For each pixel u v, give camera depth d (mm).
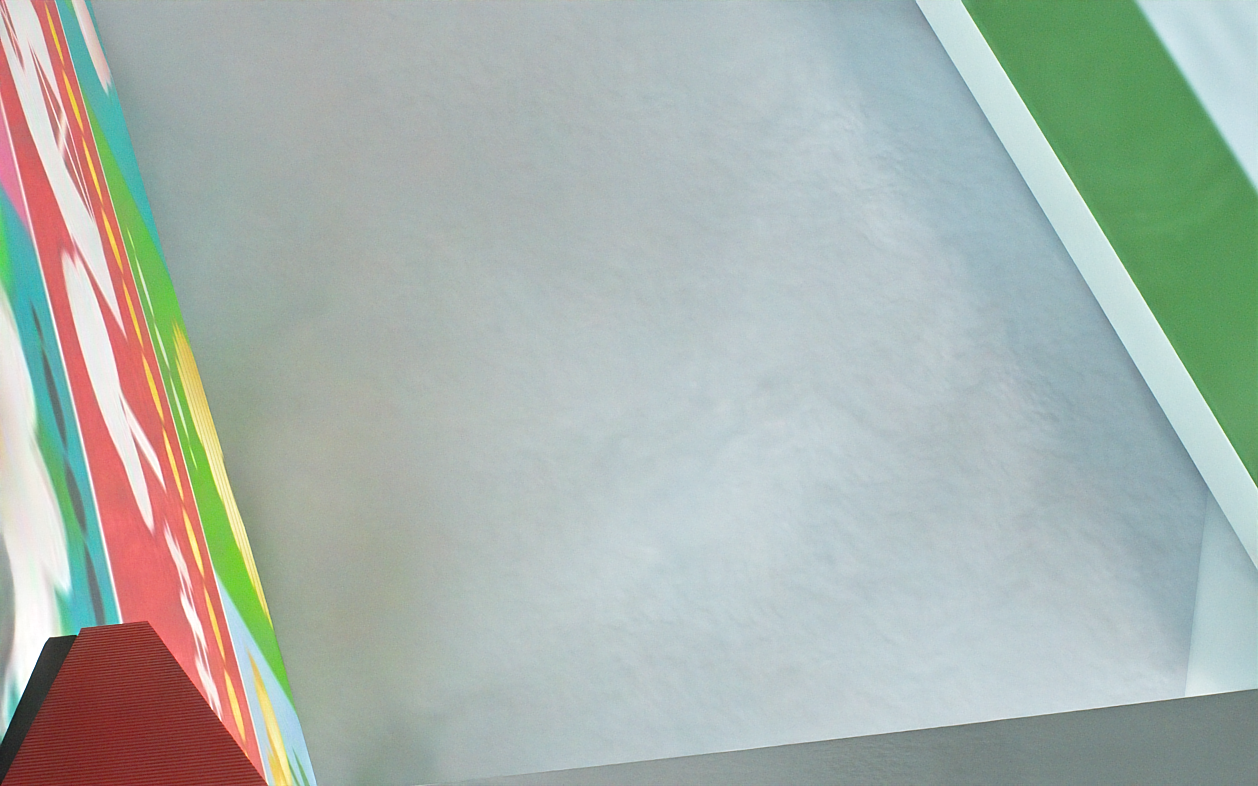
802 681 317
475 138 344
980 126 342
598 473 327
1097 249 322
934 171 340
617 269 337
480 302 336
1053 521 323
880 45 347
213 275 338
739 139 343
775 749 61
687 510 325
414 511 326
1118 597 320
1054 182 326
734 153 342
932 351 332
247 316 336
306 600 323
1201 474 322
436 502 327
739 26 348
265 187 342
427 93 346
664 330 334
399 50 349
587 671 319
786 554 323
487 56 348
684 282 336
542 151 343
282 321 336
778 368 331
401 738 316
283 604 323
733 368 332
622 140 343
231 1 352
